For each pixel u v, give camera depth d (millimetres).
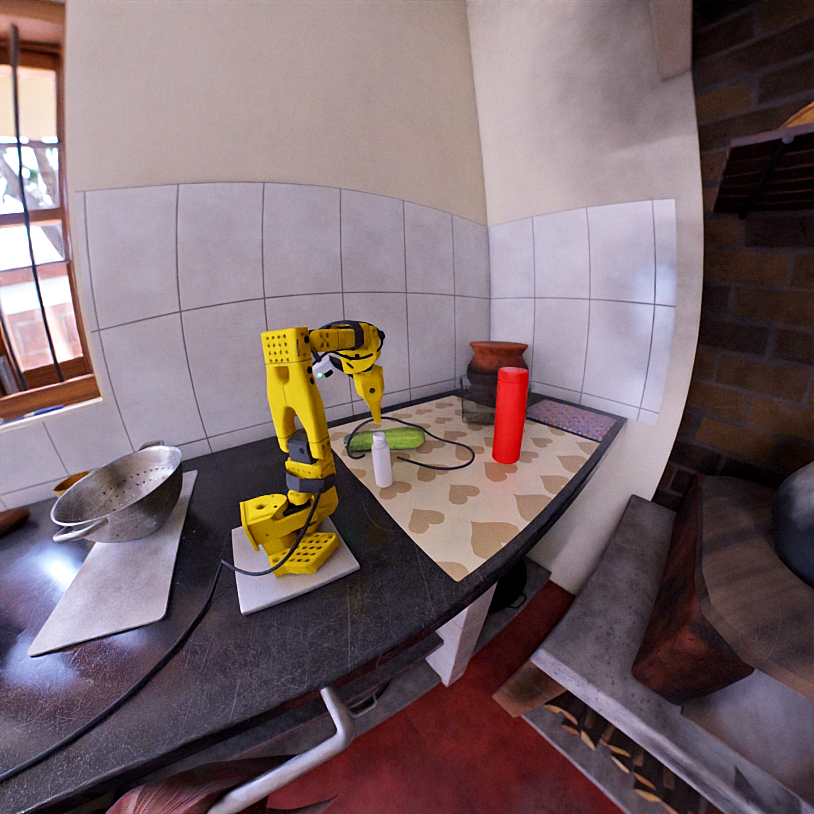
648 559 401
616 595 349
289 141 389
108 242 239
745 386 326
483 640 697
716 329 362
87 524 139
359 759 340
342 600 212
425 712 487
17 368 204
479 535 297
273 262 482
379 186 571
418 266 716
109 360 304
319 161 453
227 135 302
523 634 733
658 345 503
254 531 216
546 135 517
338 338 276
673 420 509
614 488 691
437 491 389
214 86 231
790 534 132
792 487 149
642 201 403
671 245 392
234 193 368
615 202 467
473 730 420
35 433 209
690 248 360
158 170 251
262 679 121
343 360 398
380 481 395
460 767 321
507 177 699
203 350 442
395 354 754
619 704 171
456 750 367
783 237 185
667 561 355
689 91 192
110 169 192
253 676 121
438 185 674
